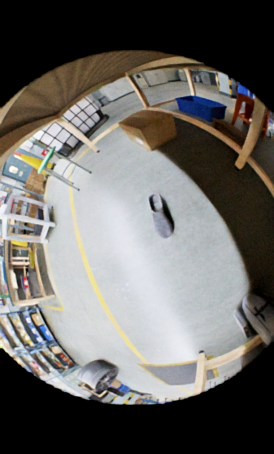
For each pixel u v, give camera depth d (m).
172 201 0.563
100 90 1.172
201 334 0.322
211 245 0.440
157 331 0.453
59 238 1.039
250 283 0.274
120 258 0.650
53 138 0.830
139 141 0.656
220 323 0.292
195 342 0.313
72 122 0.856
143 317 0.516
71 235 0.921
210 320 0.334
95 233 0.773
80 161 1.147
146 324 0.496
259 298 0.150
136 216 0.646
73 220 0.938
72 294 0.836
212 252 0.432
